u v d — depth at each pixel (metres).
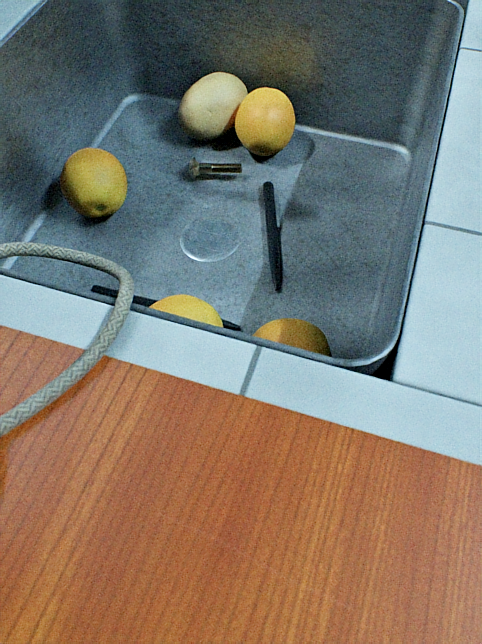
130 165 0.623
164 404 0.279
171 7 0.591
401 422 0.274
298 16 0.556
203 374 0.289
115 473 0.259
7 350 0.297
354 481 0.257
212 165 0.595
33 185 0.555
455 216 0.350
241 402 0.279
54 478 0.258
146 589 0.232
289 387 0.285
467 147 0.386
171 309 0.435
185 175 0.613
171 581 0.234
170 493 0.254
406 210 0.499
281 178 0.610
